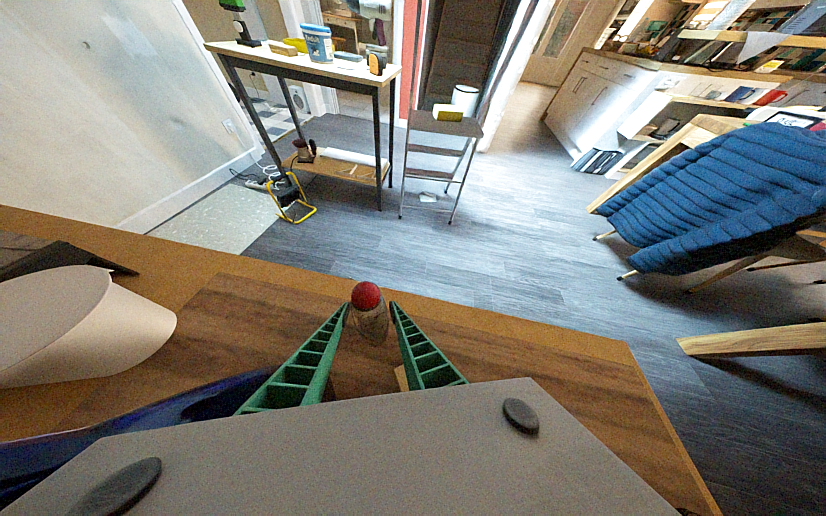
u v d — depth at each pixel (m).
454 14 3.073
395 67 1.036
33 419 0.158
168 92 1.124
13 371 0.123
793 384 0.981
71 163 0.887
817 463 0.802
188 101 1.212
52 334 0.130
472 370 0.203
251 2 1.950
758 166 0.828
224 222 1.240
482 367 0.206
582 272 1.294
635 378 0.217
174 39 1.112
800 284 1.425
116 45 0.941
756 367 1.013
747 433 0.833
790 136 0.785
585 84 2.548
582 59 2.733
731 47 1.724
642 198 1.171
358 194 1.582
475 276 1.183
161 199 1.182
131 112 1.014
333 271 1.102
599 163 2.174
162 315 0.191
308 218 1.348
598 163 2.175
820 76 1.924
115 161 0.995
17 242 0.183
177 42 1.125
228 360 0.188
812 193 0.698
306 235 1.250
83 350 0.143
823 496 0.746
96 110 0.920
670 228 1.045
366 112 2.822
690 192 0.991
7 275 0.161
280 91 2.512
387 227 1.375
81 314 0.138
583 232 1.567
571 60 5.381
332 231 1.295
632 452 0.178
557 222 1.618
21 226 0.260
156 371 0.179
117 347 0.159
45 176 0.840
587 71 2.574
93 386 0.171
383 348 0.208
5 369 0.118
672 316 1.149
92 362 0.151
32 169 0.814
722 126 1.082
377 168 1.177
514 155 2.403
